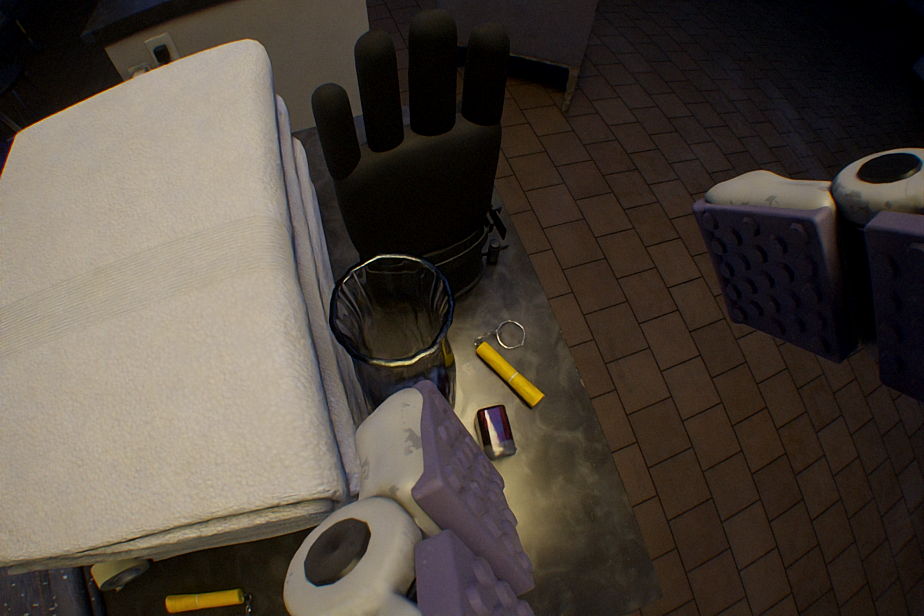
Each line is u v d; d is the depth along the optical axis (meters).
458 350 0.438
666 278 1.708
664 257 1.749
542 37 1.716
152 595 0.326
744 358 1.569
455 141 0.277
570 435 0.405
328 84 0.220
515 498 0.381
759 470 1.385
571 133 2.028
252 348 0.192
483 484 0.053
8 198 0.234
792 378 1.534
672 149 2.022
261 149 0.250
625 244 1.768
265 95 0.281
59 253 0.212
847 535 1.256
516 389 0.412
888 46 3.081
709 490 1.362
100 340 0.191
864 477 1.349
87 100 0.273
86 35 0.734
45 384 0.180
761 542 1.274
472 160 0.297
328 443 0.192
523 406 0.416
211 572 0.341
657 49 2.418
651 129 2.075
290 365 0.194
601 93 2.175
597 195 1.870
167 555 0.308
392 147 0.266
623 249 1.758
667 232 1.803
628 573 0.351
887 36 3.213
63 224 0.221
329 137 0.240
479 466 0.058
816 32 2.884
